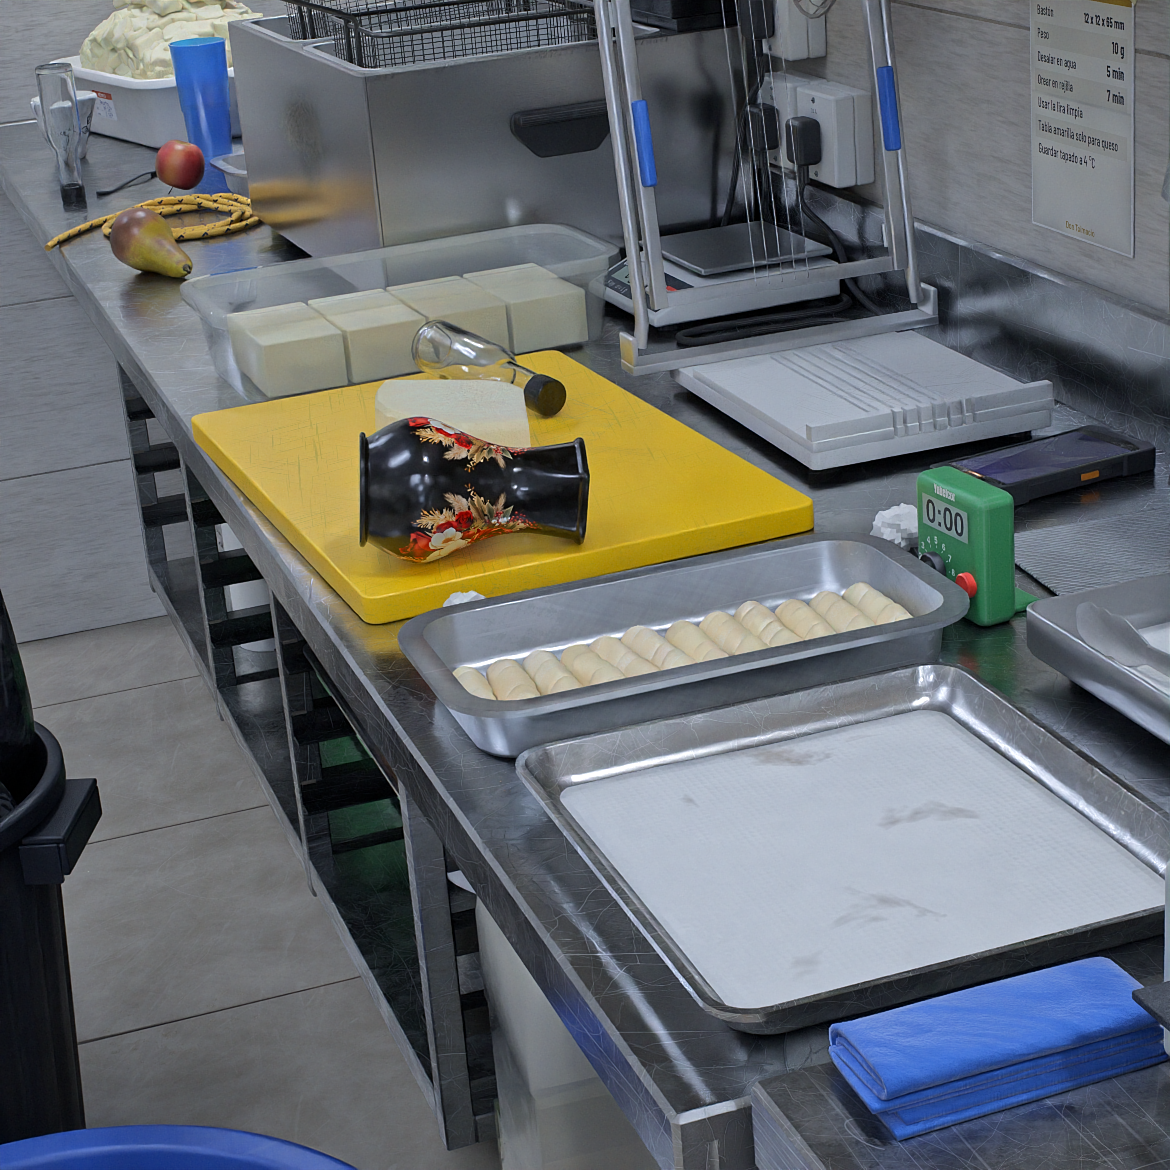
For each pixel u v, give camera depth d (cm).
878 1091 88.2
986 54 193.6
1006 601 145.6
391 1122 252.6
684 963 109.3
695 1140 99.6
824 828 121.3
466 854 127.2
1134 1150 85.9
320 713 268.7
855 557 150.9
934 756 128.3
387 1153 247.3
